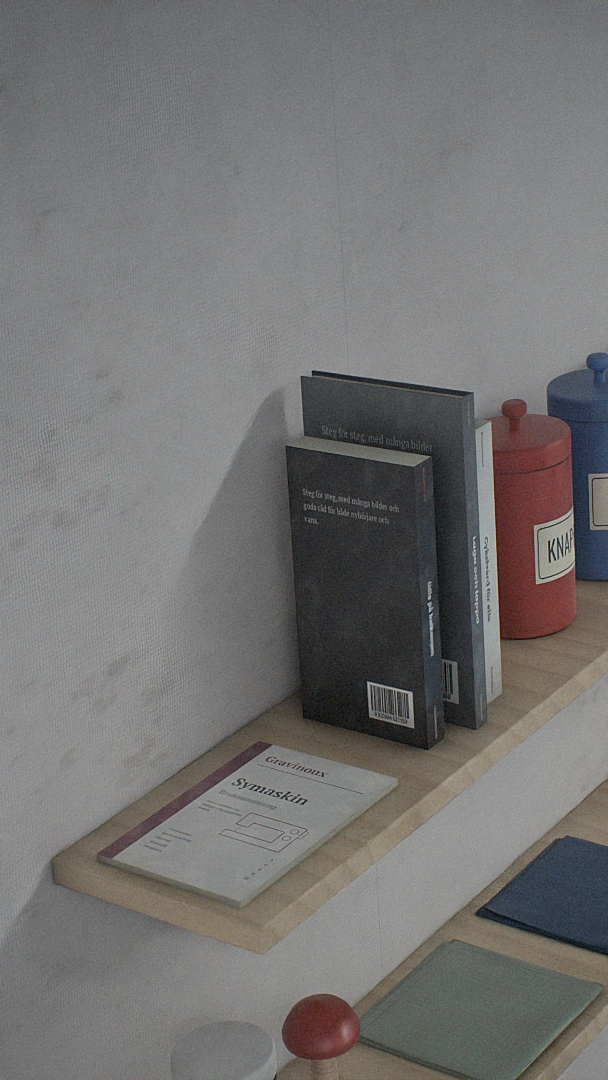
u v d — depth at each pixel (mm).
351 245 1986
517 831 2337
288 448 1864
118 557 1771
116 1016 1827
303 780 1805
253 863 1686
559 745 2392
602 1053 2549
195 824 1752
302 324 1938
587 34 2286
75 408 1712
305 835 1719
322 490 1852
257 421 1900
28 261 1653
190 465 1833
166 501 1812
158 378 1788
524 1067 1978
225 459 1870
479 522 1876
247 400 1886
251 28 1839
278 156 1886
